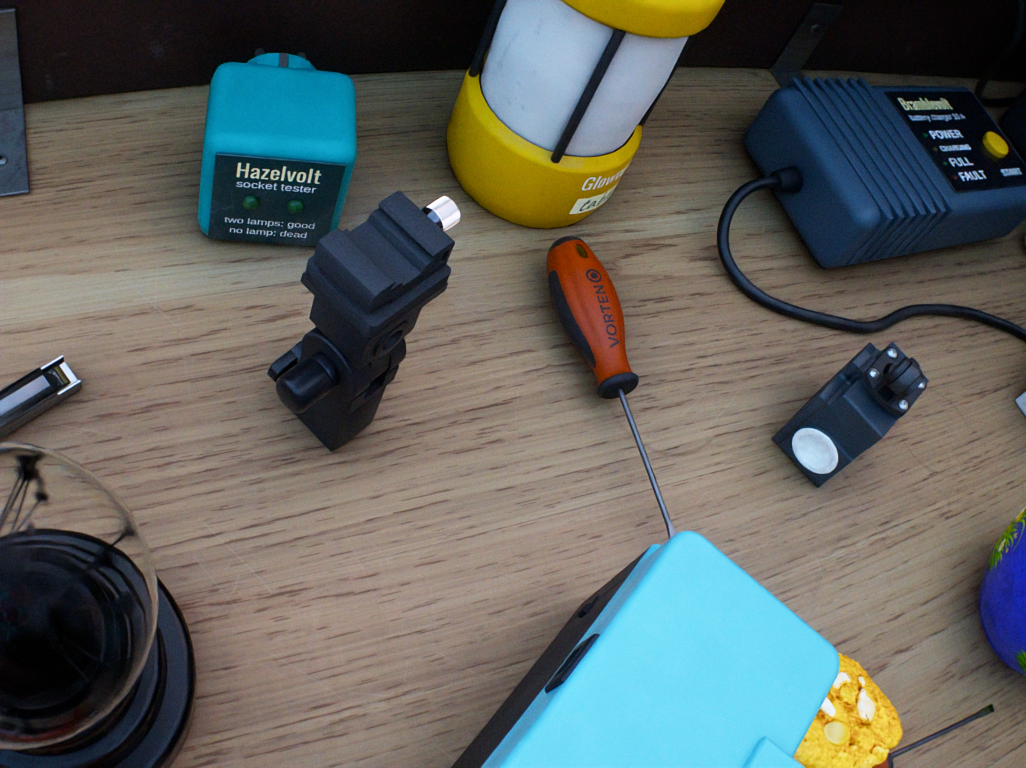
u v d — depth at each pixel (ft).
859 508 1.396
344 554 1.126
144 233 1.267
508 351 1.349
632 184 1.602
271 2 1.339
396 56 1.537
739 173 1.708
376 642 1.082
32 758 0.796
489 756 0.847
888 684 1.251
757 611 0.911
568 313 1.340
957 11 1.941
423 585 1.136
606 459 1.306
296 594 1.082
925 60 2.081
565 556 1.212
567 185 1.382
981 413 1.591
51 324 1.155
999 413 1.607
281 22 1.381
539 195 1.398
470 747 1.017
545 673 0.968
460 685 1.084
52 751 0.789
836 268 1.658
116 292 1.208
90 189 1.276
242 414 1.178
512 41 1.253
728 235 1.546
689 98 1.779
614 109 1.277
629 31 1.140
